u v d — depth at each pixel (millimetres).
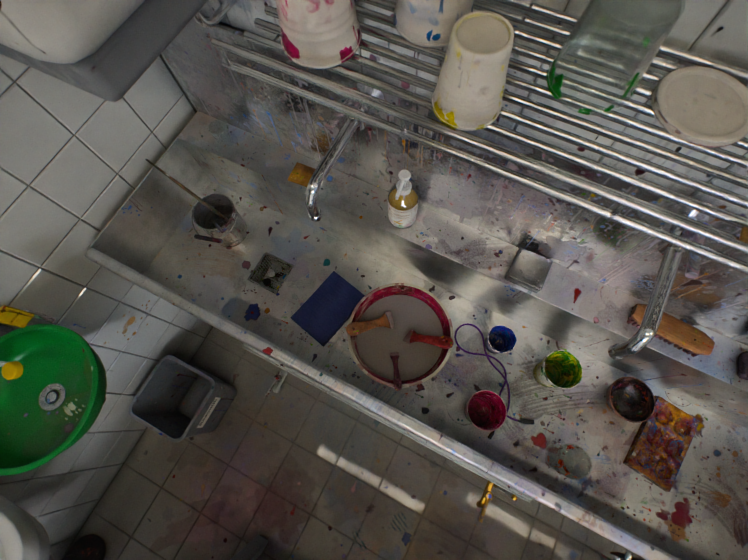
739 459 991
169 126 1122
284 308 1153
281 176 1046
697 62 437
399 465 1617
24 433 843
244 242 1225
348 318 1132
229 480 1617
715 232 338
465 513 1554
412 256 1055
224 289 1177
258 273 1222
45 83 801
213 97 1019
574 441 1015
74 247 1017
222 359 1778
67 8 365
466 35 347
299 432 1671
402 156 858
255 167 1058
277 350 897
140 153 1074
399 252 1073
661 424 1008
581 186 359
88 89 470
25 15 349
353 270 1185
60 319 1074
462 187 854
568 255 891
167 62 1017
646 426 1006
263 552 1534
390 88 433
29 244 910
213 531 1560
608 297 914
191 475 1627
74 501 1463
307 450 1648
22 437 840
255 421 1690
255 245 1221
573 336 1017
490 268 946
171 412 1648
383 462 1622
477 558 1505
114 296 1209
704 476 981
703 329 884
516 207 827
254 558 1399
